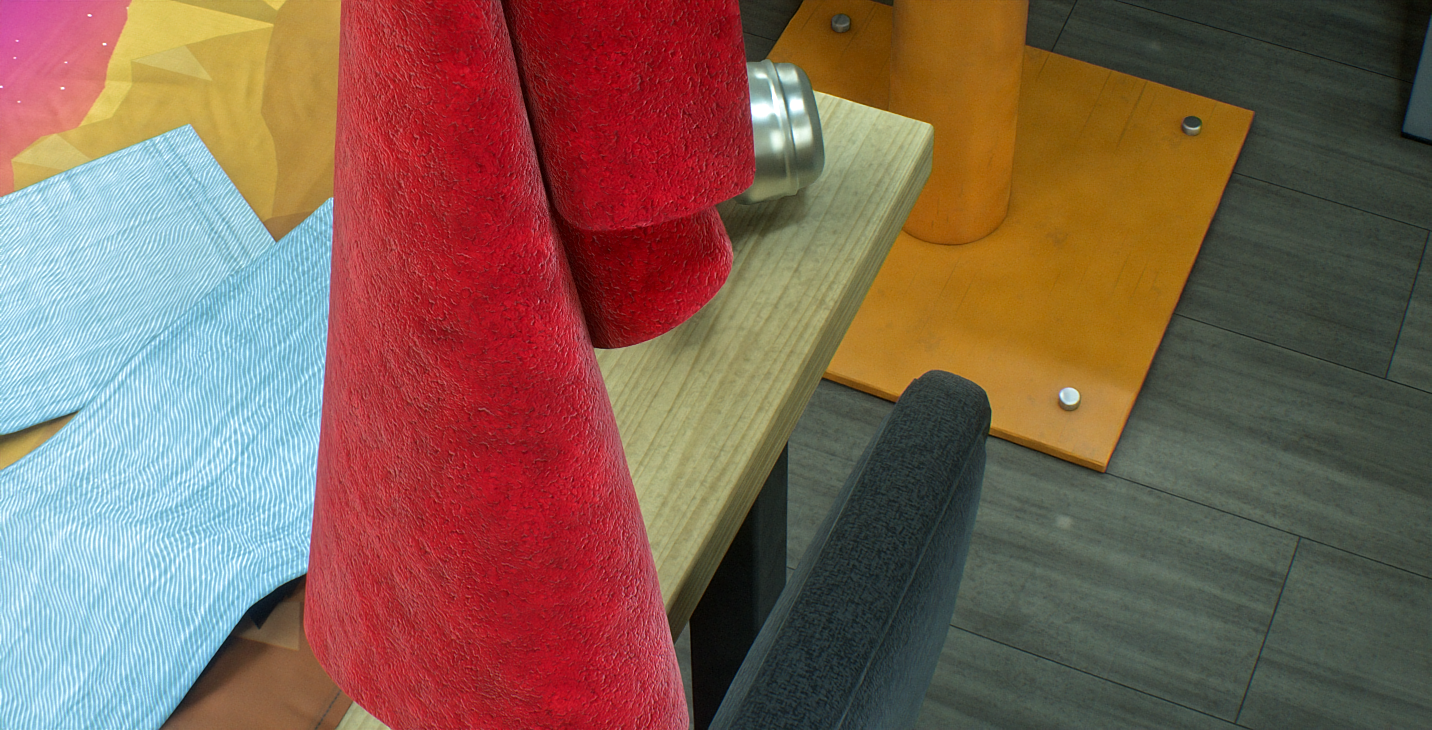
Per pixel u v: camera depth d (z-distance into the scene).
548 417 0.413
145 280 0.914
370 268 0.418
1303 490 1.777
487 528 0.427
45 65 1.018
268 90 0.993
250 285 0.905
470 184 0.388
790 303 0.883
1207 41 2.158
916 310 1.933
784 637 0.593
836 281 0.889
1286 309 1.912
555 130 0.389
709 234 0.419
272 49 1.012
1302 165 2.031
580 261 0.421
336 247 0.439
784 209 0.918
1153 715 1.646
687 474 0.828
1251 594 1.713
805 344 0.867
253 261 0.916
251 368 0.874
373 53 0.388
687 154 0.393
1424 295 1.908
